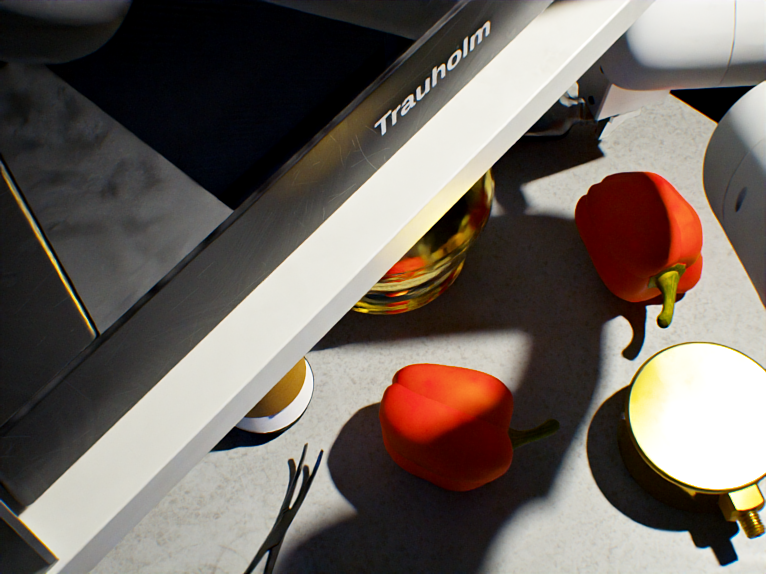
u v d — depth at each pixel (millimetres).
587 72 816
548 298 850
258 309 406
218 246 355
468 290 856
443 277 858
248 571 765
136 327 345
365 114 378
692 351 780
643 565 760
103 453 384
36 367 317
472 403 737
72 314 315
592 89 817
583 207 828
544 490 785
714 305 842
